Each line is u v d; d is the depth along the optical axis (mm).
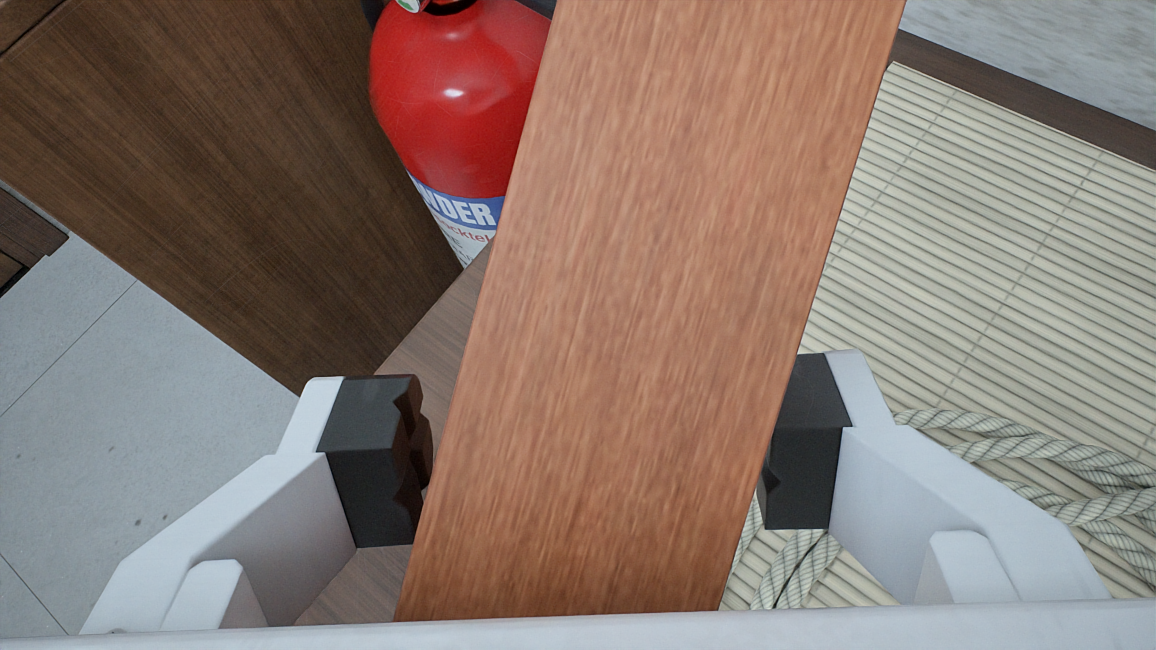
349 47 607
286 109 590
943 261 354
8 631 1228
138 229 544
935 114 386
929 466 91
